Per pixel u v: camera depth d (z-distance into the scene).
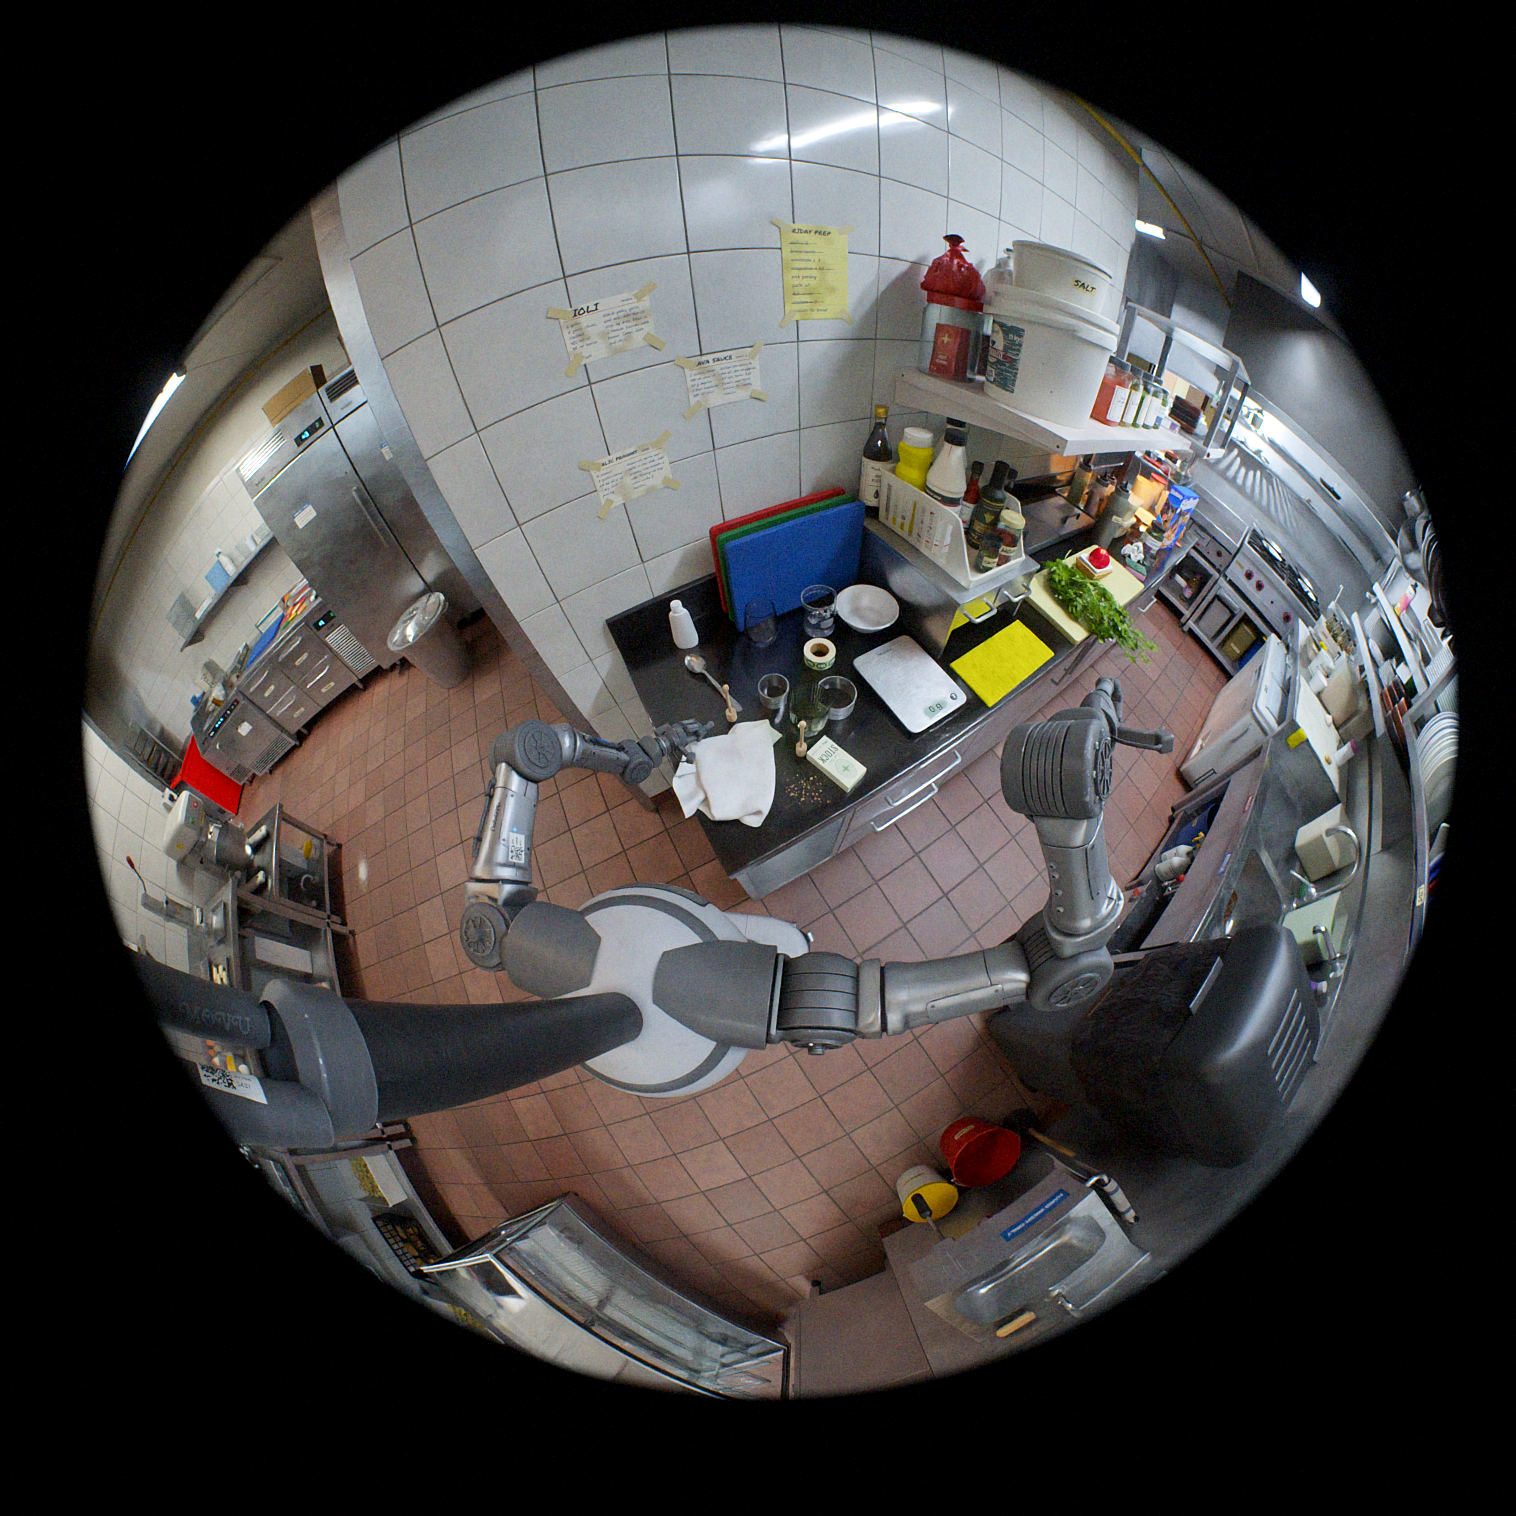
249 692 1.397
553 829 1.677
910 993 0.300
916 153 0.247
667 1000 0.308
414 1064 0.075
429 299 0.245
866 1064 1.129
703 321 0.502
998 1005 0.281
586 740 0.587
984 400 0.595
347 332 0.191
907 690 0.856
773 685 0.899
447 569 2.015
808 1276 0.534
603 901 0.393
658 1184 0.838
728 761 0.794
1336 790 0.523
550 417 0.517
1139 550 1.136
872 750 0.806
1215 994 0.336
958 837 1.579
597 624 0.906
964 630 0.967
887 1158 0.887
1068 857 0.218
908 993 0.300
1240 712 1.160
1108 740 0.201
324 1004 0.056
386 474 1.364
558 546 0.711
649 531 0.799
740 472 0.795
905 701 0.842
